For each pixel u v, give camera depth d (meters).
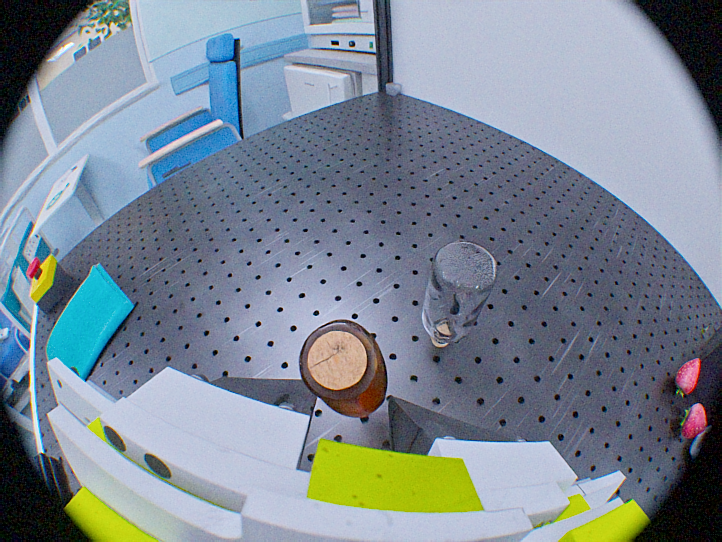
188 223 0.365
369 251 0.305
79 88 0.984
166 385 0.058
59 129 1.035
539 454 0.063
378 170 0.404
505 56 0.377
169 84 1.469
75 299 0.286
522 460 0.060
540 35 0.295
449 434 0.077
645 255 0.273
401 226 0.326
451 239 0.309
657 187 0.269
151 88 1.390
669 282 0.239
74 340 0.242
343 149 0.454
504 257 0.288
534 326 0.235
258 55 1.743
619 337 0.212
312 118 0.558
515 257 0.287
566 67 0.300
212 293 0.284
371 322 0.253
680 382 0.141
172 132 1.659
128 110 1.365
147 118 1.515
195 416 0.053
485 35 0.375
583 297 0.247
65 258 0.360
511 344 0.227
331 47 1.123
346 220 0.339
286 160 0.446
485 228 0.317
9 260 0.930
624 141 0.288
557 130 0.389
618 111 0.268
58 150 1.114
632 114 0.248
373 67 0.846
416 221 0.330
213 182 0.429
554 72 0.324
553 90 0.348
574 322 0.232
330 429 0.196
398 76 0.607
